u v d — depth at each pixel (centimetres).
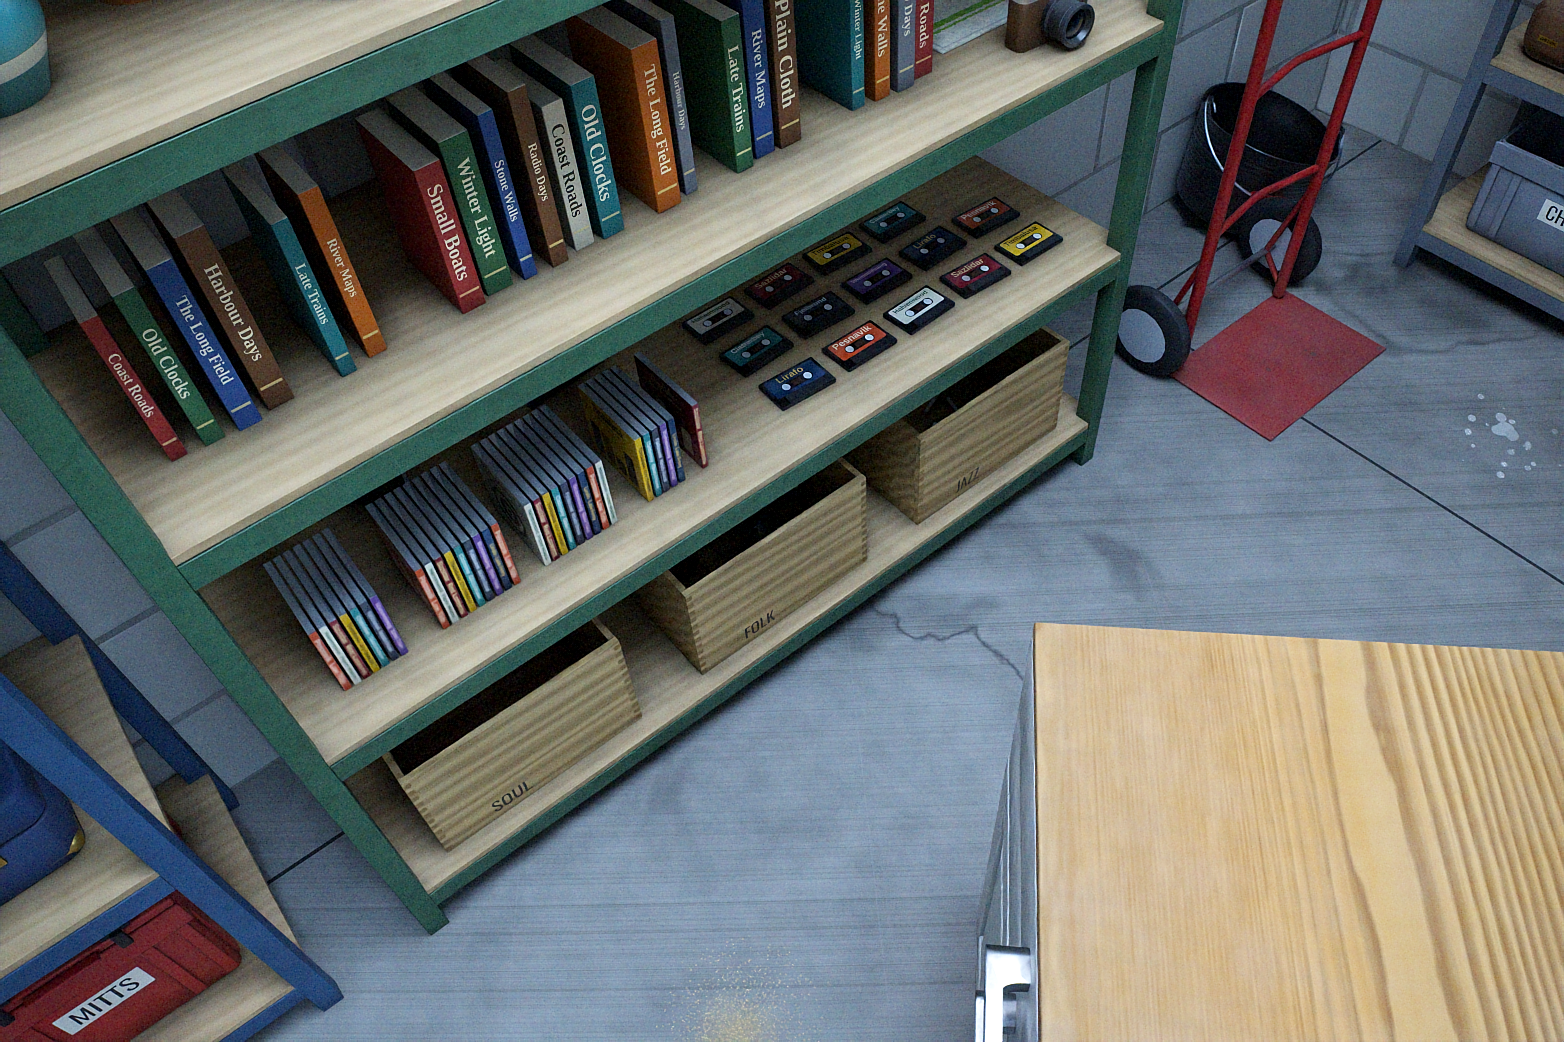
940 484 204.5
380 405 119.7
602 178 129.7
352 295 118.6
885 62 147.1
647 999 169.9
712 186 140.6
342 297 118.1
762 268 136.9
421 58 95.0
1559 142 252.1
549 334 125.0
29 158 83.6
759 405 173.0
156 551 106.5
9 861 126.4
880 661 204.6
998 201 199.9
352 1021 170.3
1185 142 272.4
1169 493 224.6
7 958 125.5
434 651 148.5
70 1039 149.7
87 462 96.9
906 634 207.9
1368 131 296.3
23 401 90.4
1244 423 234.3
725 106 135.5
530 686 190.6
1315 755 102.7
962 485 210.0
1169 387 242.9
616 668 173.5
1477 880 94.5
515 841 177.4
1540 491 219.0
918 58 151.1
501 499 155.9
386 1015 170.6
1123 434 235.2
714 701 191.3
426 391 120.6
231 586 157.5
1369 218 274.9
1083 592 211.1
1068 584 212.5
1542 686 105.5
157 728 172.8
